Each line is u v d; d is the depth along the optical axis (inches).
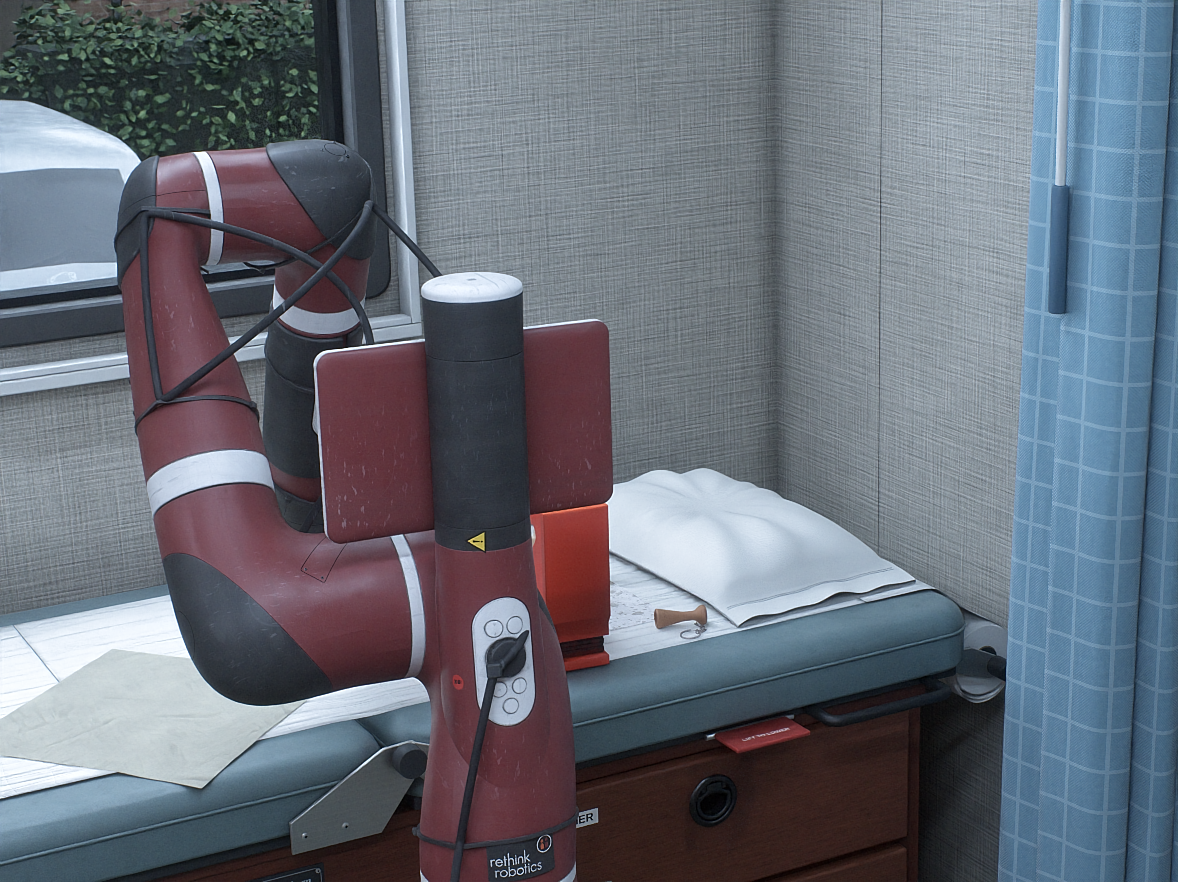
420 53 112.66
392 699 93.51
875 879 104.86
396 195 113.31
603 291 121.13
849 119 117.43
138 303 73.94
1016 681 100.58
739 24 121.36
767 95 123.30
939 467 115.02
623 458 124.29
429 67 113.08
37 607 109.66
